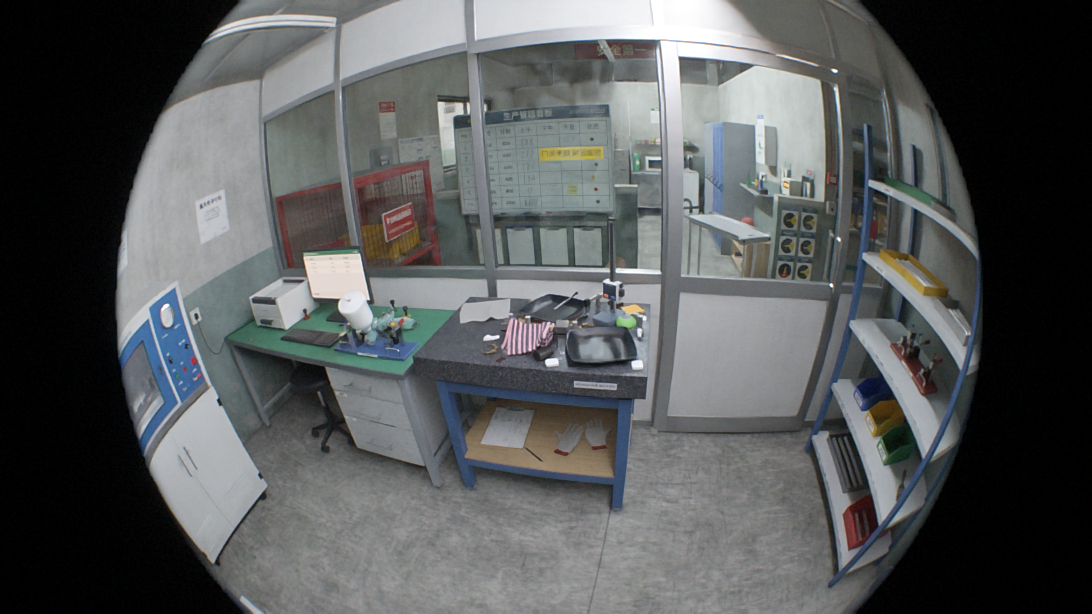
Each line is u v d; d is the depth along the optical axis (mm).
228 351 2032
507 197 3086
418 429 1752
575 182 2920
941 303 767
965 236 489
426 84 4288
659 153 7212
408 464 2087
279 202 2377
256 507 1580
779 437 2027
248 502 1469
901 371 1075
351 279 2011
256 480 1585
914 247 1257
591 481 1694
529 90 7231
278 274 2534
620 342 1550
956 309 773
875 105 7161
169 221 1387
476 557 1526
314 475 1929
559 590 1354
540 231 3155
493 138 2909
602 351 1499
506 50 6709
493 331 1715
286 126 2353
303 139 2582
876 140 7686
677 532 1575
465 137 2949
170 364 1090
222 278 1969
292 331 1950
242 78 1700
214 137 1641
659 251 5344
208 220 1771
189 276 1649
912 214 1200
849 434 1686
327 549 1451
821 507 1465
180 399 1134
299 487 1817
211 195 1757
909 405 891
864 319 1496
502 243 3273
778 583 1146
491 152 2960
